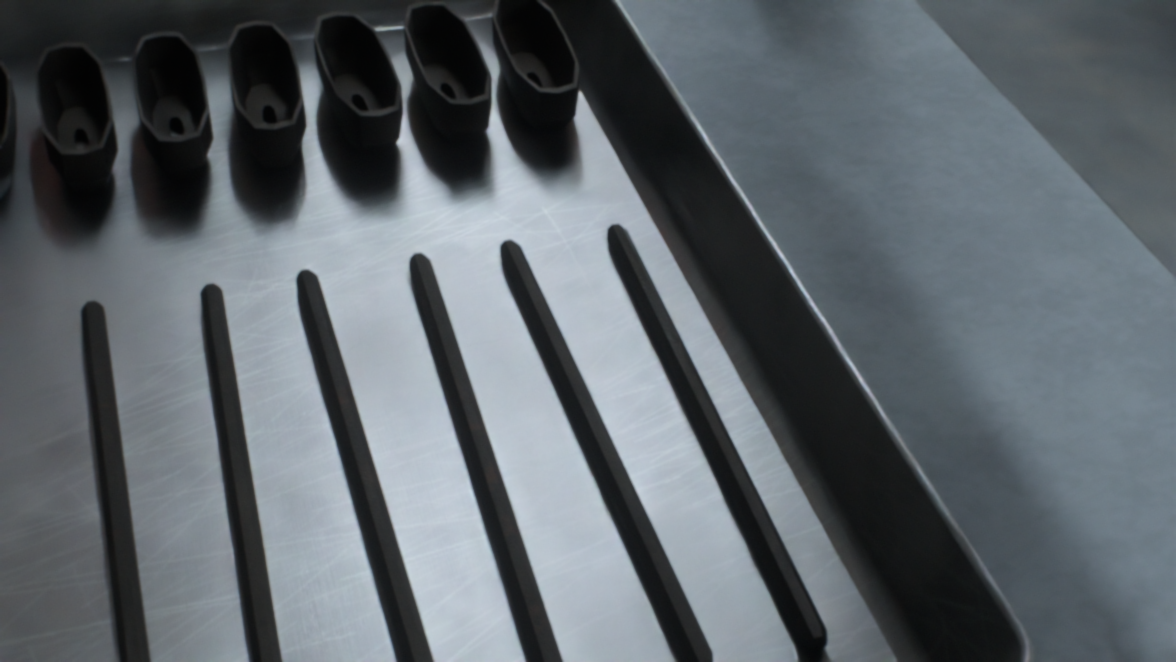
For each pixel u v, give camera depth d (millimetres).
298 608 462
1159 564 485
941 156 657
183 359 546
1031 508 503
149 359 546
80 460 508
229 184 628
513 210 616
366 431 520
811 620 451
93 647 450
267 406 528
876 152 659
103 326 549
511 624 458
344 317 565
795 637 456
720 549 482
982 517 499
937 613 444
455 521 489
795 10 752
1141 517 500
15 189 623
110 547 471
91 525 486
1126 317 577
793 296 522
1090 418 535
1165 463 519
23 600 463
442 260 591
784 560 468
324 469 506
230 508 492
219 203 618
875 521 474
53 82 661
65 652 449
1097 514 501
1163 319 576
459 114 631
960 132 671
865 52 722
